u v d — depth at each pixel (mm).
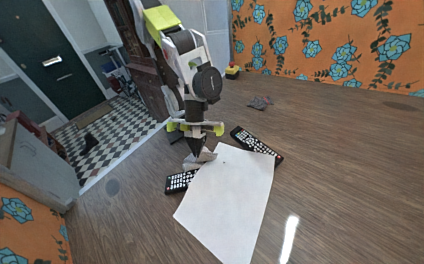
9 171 333
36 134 1748
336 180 361
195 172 426
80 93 2970
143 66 1780
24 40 2268
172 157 513
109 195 449
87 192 472
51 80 2612
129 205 414
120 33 1767
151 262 312
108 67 2953
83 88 2993
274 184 382
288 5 610
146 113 2614
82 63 2862
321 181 366
